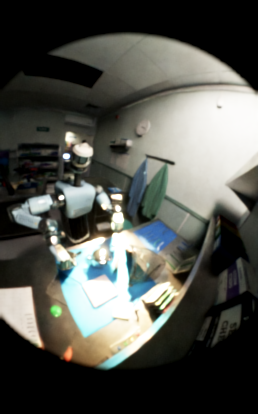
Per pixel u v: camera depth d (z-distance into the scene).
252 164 0.080
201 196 0.810
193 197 0.880
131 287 0.429
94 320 0.231
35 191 1.022
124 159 1.713
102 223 1.904
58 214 1.971
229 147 0.503
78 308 0.261
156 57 0.290
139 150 1.401
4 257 0.655
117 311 0.283
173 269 0.572
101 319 0.243
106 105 1.592
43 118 1.568
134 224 1.692
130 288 0.422
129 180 1.675
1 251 0.683
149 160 1.283
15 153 1.530
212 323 0.053
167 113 0.899
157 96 0.897
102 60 0.382
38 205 0.453
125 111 1.508
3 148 1.198
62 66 0.354
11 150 1.378
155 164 1.215
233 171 0.524
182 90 0.607
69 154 5.109
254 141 0.298
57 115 1.761
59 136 2.163
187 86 0.554
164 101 0.867
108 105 1.586
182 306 0.115
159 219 1.189
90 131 2.642
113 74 0.631
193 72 0.321
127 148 1.551
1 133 0.958
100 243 0.674
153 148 1.194
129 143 1.480
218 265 0.215
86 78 0.674
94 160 2.929
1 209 1.283
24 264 0.319
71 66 0.394
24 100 0.785
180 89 0.618
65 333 0.135
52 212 1.956
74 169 0.598
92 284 0.388
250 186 0.171
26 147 1.685
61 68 0.381
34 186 0.991
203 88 0.428
